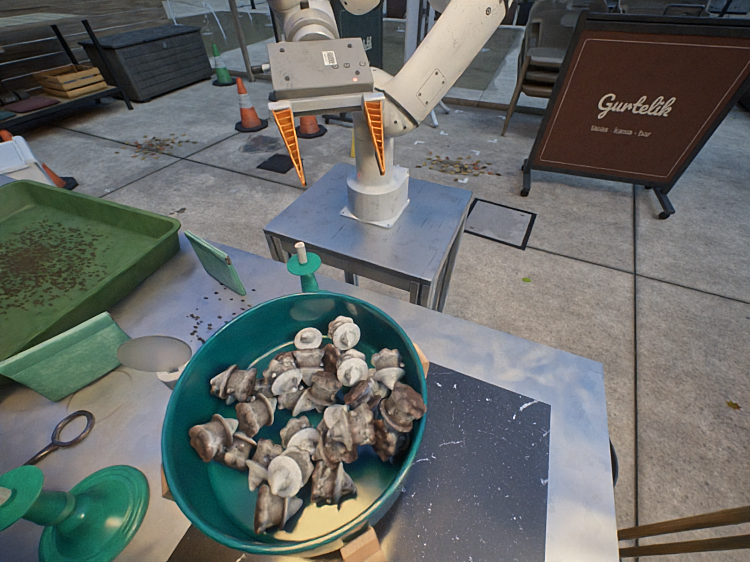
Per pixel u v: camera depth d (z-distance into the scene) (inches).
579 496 14.19
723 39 64.85
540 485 14.45
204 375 11.71
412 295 24.83
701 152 113.76
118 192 95.99
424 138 122.83
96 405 17.11
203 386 11.72
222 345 12.25
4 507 10.11
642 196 93.56
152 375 18.31
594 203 91.05
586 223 84.40
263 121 133.31
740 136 123.44
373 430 9.47
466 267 72.83
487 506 13.91
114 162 109.68
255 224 84.53
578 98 79.34
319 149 116.31
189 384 10.93
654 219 85.57
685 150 79.62
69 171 105.30
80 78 130.83
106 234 27.21
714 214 87.11
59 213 29.42
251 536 9.89
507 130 128.06
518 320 62.37
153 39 145.57
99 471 14.62
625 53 70.97
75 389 17.45
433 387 17.71
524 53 105.69
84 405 17.11
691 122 75.51
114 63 140.55
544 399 17.27
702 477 43.71
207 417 12.02
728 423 48.69
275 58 15.72
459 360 18.92
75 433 16.11
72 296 22.32
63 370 16.50
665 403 50.87
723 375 54.18
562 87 78.85
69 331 15.98
